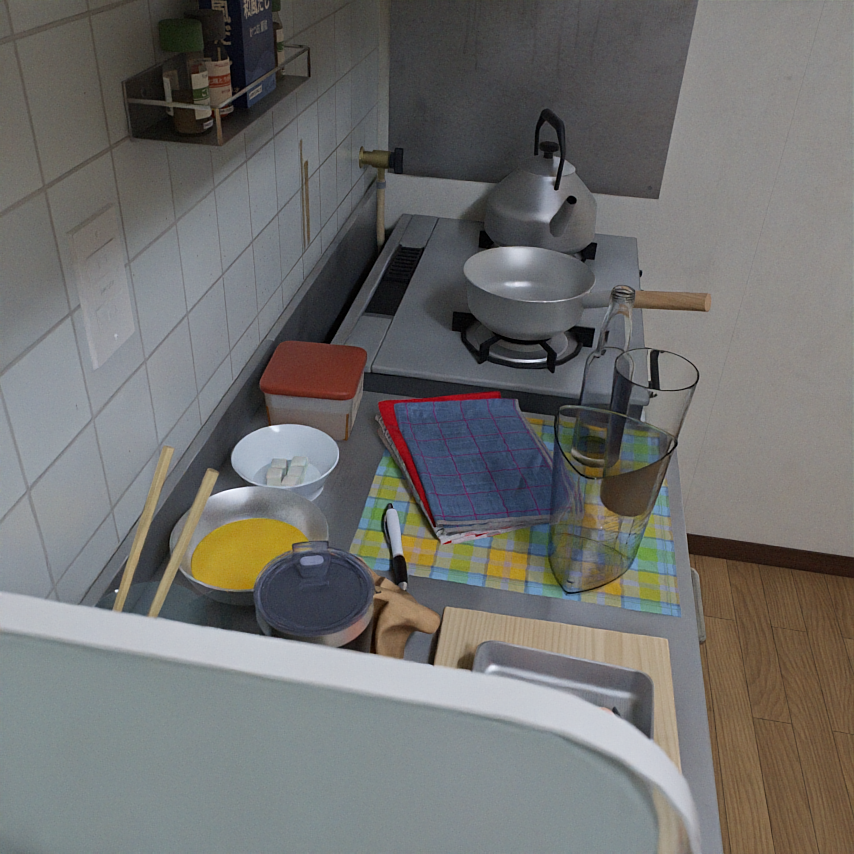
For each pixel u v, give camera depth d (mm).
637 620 834
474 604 843
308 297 1279
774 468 1932
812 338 1748
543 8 1500
